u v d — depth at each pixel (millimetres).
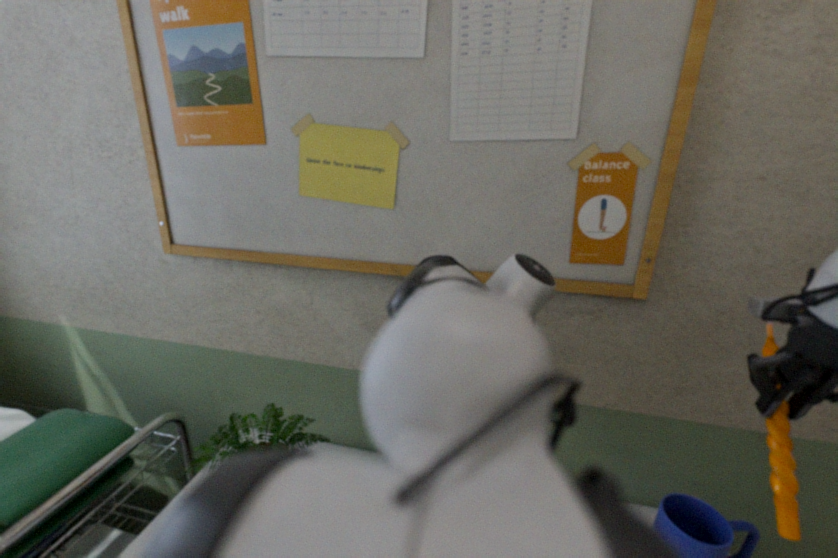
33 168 924
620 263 670
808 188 589
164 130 796
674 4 548
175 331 981
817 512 741
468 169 681
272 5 671
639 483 810
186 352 994
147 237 909
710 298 668
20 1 797
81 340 1072
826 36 532
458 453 142
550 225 678
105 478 867
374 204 739
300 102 713
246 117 745
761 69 559
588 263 682
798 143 575
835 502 727
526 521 131
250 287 885
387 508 134
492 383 160
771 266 632
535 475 150
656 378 733
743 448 736
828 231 600
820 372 461
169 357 1014
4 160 937
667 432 761
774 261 629
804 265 621
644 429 770
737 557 668
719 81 574
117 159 862
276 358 932
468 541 124
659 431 764
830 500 728
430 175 700
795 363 460
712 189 618
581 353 752
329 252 795
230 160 782
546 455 161
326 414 950
